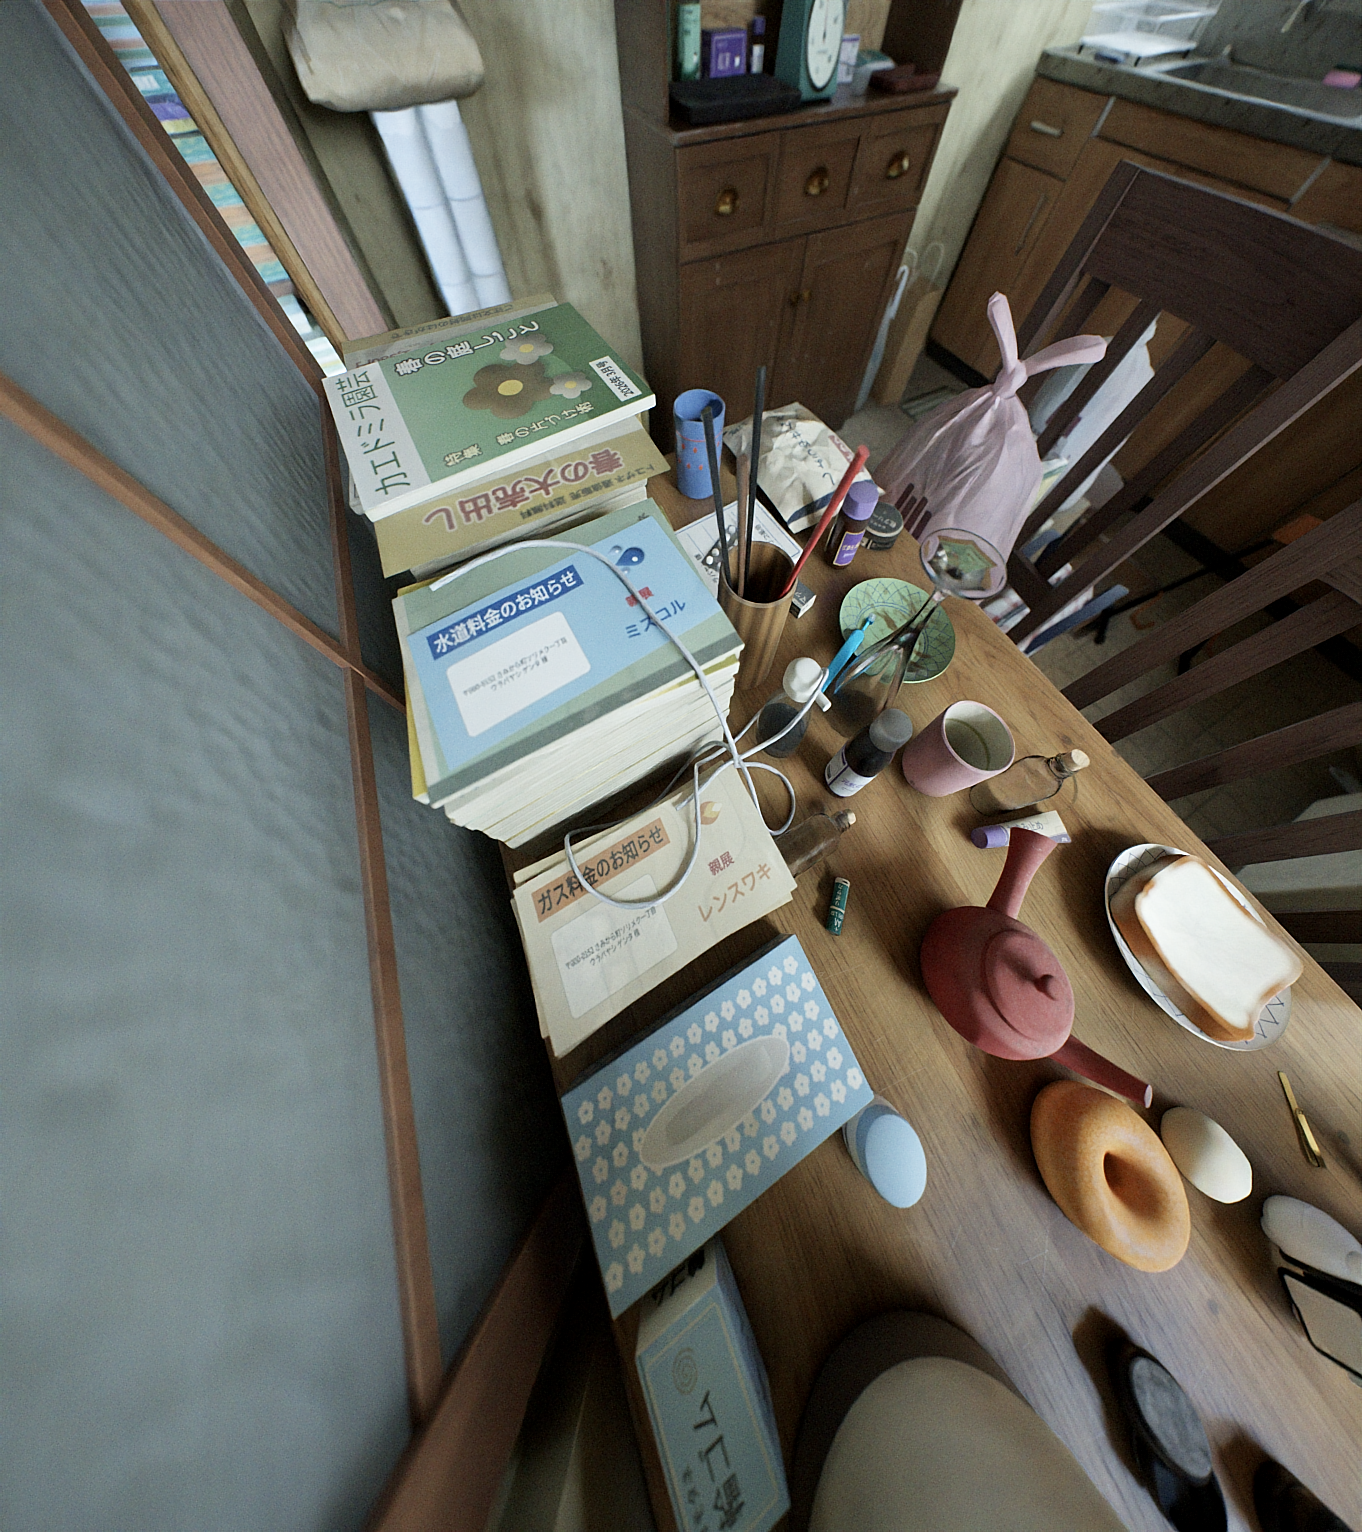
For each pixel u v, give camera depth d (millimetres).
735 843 299
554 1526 171
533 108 994
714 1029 266
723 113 920
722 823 305
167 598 177
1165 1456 208
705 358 1286
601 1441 218
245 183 320
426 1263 171
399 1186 173
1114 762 396
